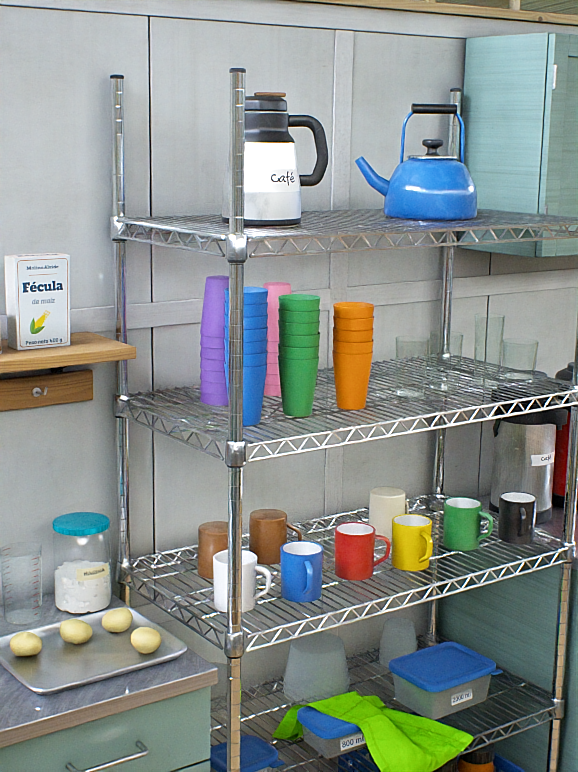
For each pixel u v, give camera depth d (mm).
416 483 2926
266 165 2097
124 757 1961
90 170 2275
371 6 2565
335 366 2262
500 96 2668
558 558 2601
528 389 2487
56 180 2239
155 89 2322
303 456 2705
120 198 2273
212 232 2025
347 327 2226
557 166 2600
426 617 3034
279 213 2115
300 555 2222
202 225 2171
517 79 2621
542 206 2605
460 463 3001
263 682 2761
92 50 2233
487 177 2729
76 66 2220
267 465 2651
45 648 2121
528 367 3080
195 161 2403
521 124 2626
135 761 2019
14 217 2205
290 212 2129
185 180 2398
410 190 2340
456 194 2335
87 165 2270
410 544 2398
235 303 1971
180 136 2373
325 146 2179
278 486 2680
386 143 2676
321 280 2642
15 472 2302
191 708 2067
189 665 2069
